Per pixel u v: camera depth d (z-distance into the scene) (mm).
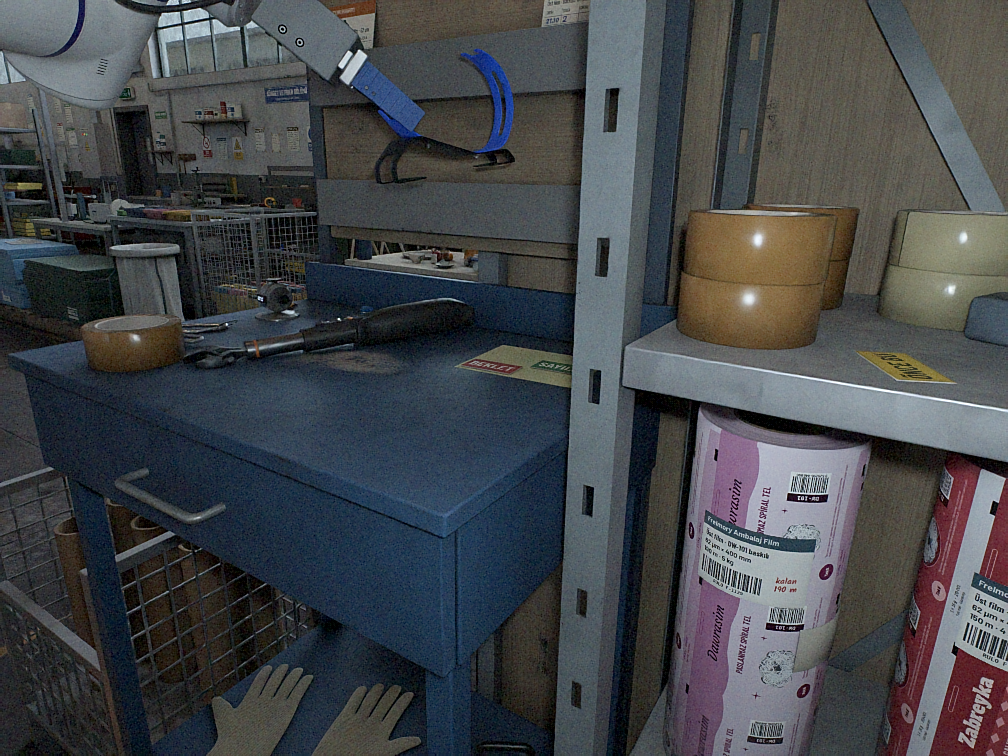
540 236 863
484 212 902
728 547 566
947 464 529
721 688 604
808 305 463
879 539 817
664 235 817
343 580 546
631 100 422
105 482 765
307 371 761
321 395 680
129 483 663
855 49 706
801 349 468
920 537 791
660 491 974
